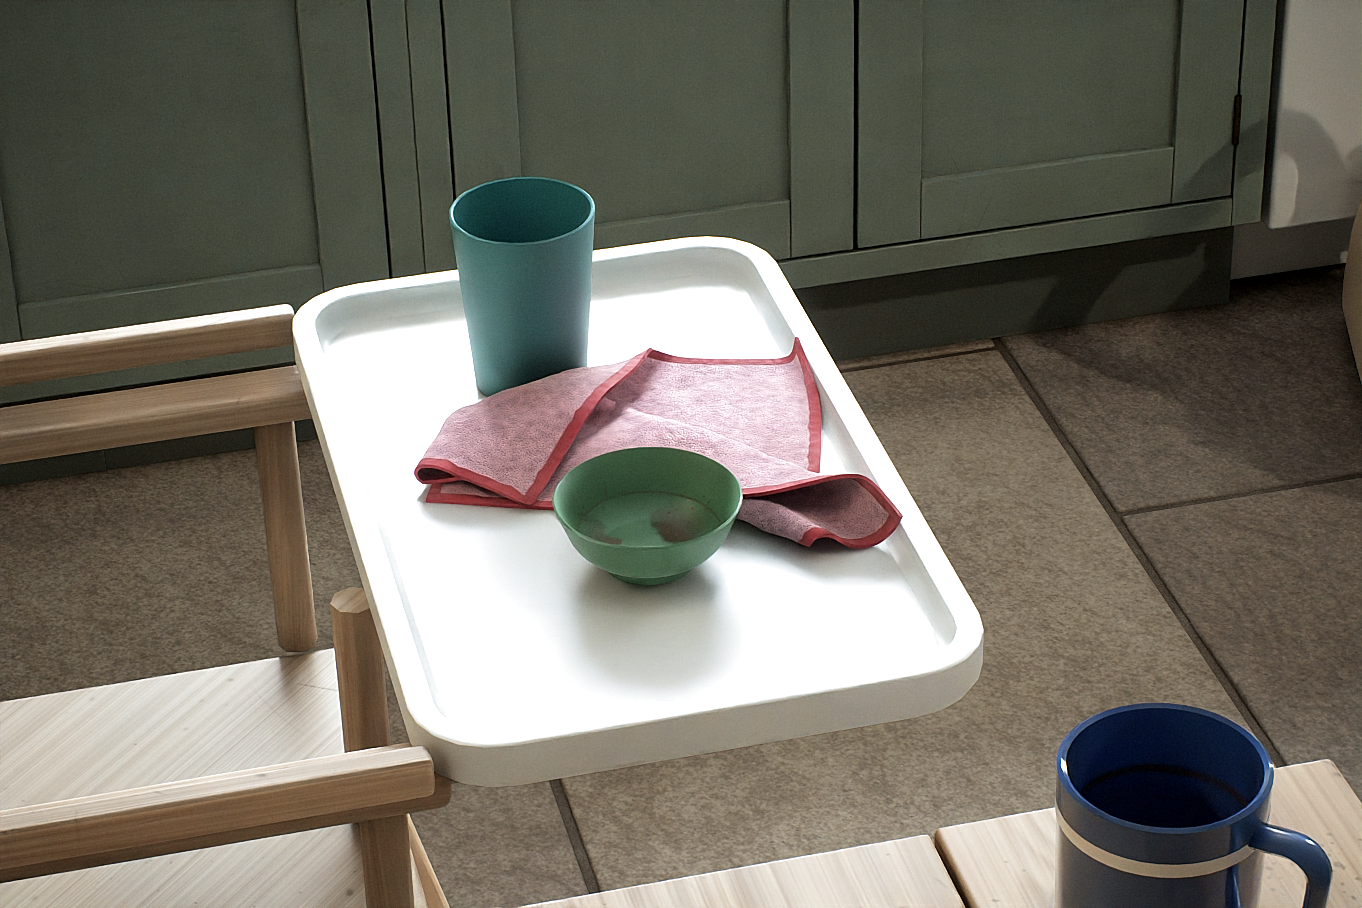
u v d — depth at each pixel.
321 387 1.708
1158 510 2.965
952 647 1.498
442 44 2.859
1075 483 3.001
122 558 2.937
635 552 1.536
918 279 3.170
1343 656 2.763
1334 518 2.940
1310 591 2.845
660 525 1.600
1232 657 2.766
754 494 1.606
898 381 3.161
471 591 1.571
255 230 2.914
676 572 1.555
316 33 2.825
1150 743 1.306
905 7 2.949
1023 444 3.059
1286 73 3.081
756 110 2.974
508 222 1.723
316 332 1.759
